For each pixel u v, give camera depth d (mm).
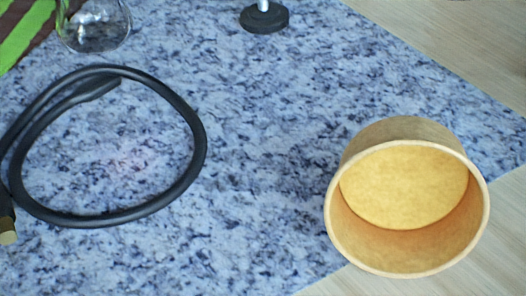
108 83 526
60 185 471
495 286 393
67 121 517
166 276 412
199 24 591
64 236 440
